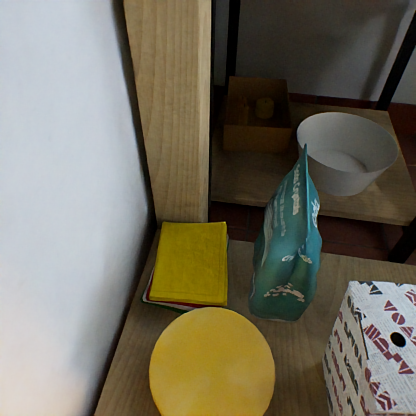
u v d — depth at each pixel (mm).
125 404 369
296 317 405
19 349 237
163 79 347
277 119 876
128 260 451
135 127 413
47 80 231
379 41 875
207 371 366
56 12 231
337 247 760
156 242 514
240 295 457
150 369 365
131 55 335
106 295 387
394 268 489
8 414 234
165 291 426
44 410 281
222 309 411
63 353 302
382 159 709
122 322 459
